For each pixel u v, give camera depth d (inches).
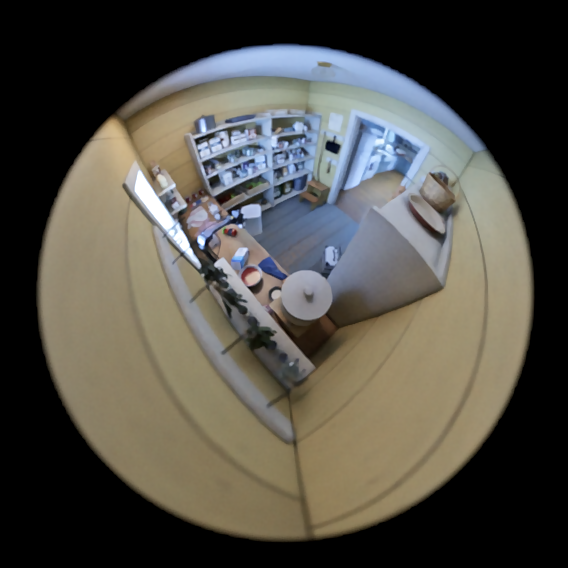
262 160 68.26
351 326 36.63
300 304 24.98
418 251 12.32
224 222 40.52
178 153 39.91
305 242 99.07
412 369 8.25
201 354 11.07
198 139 38.14
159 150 30.84
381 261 18.07
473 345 3.77
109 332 3.39
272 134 55.61
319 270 92.62
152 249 13.64
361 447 5.41
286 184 100.74
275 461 5.93
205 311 20.81
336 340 36.95
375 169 124.46
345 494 2.20
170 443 2.56
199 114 26.86
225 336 21.40
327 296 25.64
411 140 28.19
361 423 7.68
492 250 3.86
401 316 17.26
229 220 40.97
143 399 3.19
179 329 10.43
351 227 105.49
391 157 119.94
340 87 21.59
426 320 11.13
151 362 5.22
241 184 83.61
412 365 8.61
